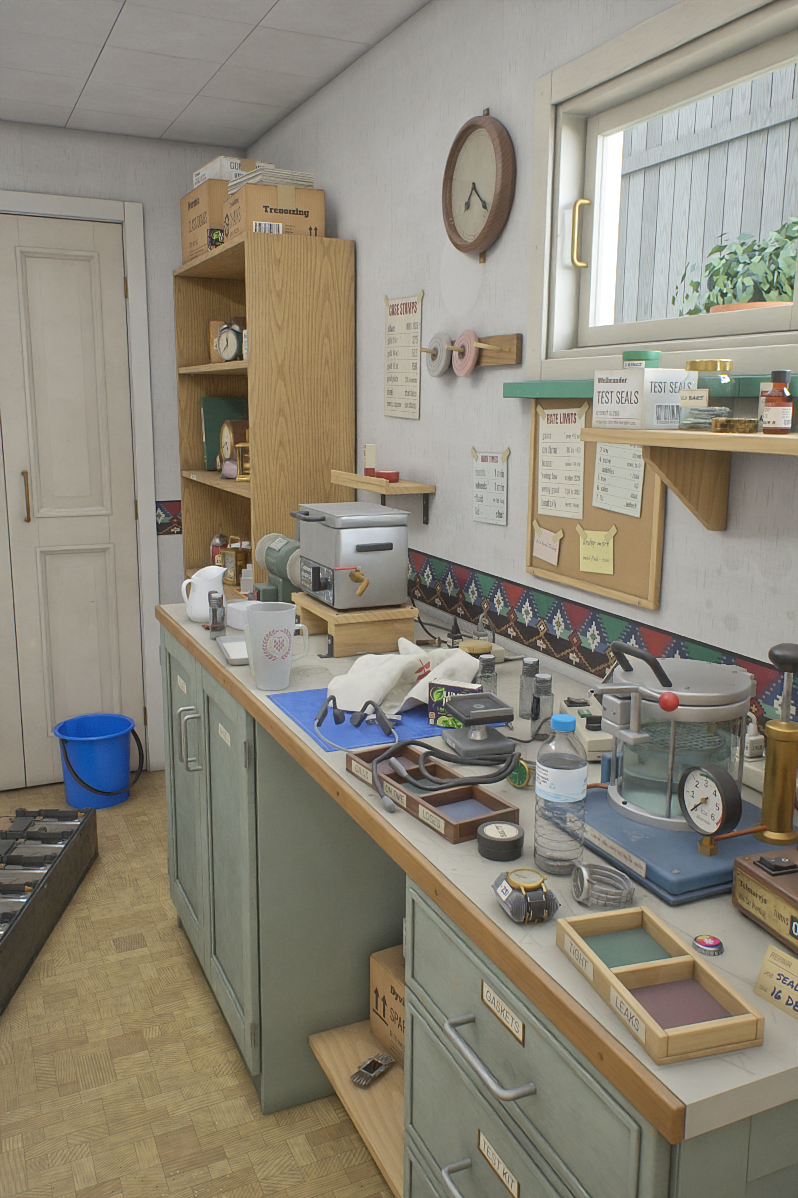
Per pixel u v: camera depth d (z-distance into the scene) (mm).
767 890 976
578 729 1493
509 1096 935
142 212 3416
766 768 1125
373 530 2022
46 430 3431
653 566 1629
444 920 1103
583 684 1864
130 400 3534
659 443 1340
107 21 2352
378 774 1332
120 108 3051
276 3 2233
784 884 968
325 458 2756
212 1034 2232
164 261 3486
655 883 1069
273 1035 1959
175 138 3393
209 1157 1875
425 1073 1183
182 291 3365
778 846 1119
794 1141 838
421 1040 1186
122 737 3446
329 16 2303
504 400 2049
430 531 2408
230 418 3465
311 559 2136
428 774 1333
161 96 2924
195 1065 2129
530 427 1936
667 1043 794
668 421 1422
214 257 2898
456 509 2277
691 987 888
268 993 1937
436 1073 1153
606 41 1669
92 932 2651
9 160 3233
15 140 3231
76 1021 2277
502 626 2125
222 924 2160
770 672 1434
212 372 3202
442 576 2367
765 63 1436
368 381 2686
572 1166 896
